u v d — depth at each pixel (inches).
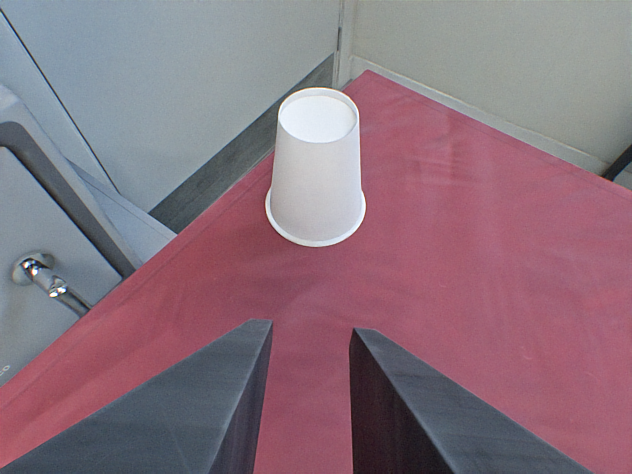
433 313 10.70
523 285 11.20
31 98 28.28
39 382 9.60
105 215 18.35
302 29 51.90
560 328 10.55
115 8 30.52
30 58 27.44
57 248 17.14
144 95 36.56
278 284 11.07
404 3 56.30
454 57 57.38
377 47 63.65
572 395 9.66
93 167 35.28
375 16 60.22
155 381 2.32
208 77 42.12
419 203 12.69
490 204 12.72
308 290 10.99
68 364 9.83
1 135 13.00
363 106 15.13
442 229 12.17
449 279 11.26
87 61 30.74
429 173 13.38
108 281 20.85
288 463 8.78
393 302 10.85
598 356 10.18
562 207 12.70
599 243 12.00
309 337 10.28
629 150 49.97
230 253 11.58
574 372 9.95
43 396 9.44
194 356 2.89
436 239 11.97
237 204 12.54
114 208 25.84
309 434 9.09
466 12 52.35
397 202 12.69
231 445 2.01
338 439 9.04
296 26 50.51
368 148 13.95
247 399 2.58
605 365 10.07
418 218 12.37
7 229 14.88
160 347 10.08
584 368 10.01
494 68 55.16
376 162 13.60
